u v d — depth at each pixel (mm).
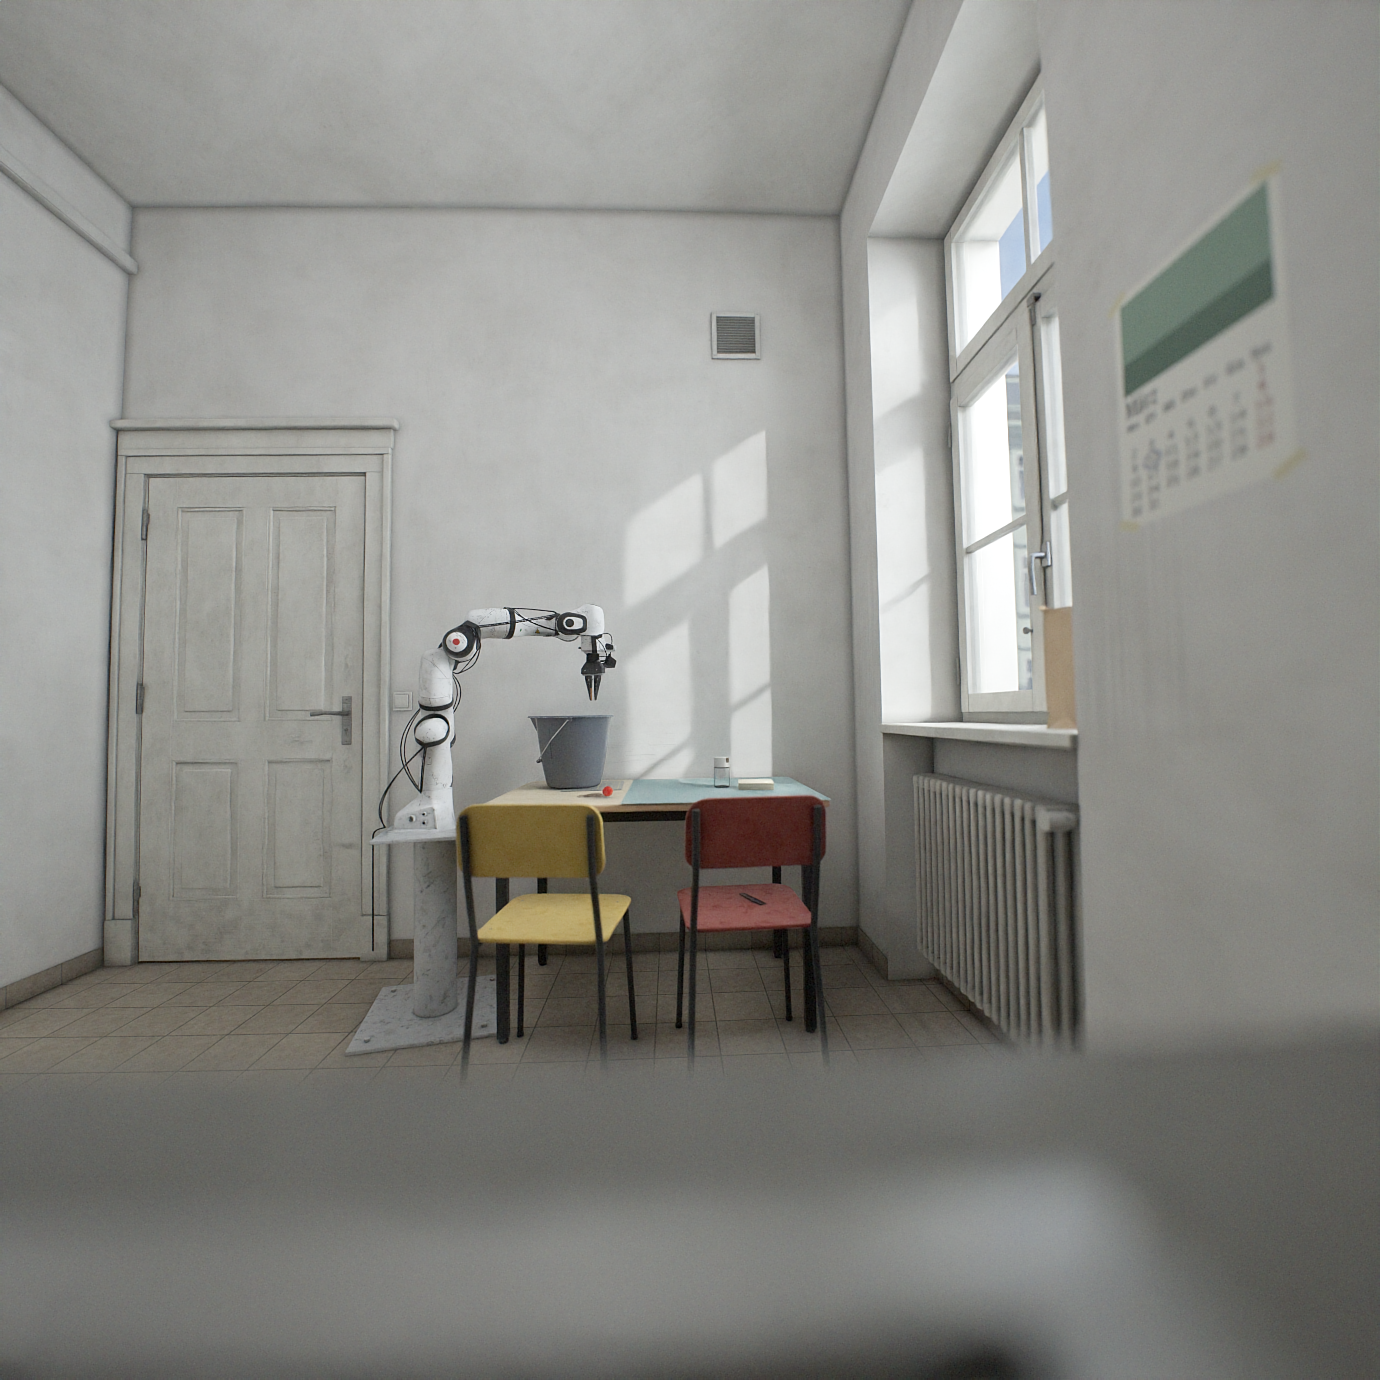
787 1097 179
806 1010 1875
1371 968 670
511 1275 118
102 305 2448
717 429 2655
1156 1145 154
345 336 2599
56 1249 122
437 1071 194
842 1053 201
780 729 2610
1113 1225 127
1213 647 873
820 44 2001
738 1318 109
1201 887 897
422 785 2007
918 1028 1887
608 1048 1802
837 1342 106
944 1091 180
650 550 2618
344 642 2543
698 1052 1774
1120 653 1059
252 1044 1830
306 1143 160
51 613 2242
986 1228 127
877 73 2097
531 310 2641
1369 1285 114
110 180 2442
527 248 2652
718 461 2648
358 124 2248
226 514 2558
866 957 2446
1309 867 740
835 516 2661
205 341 2571
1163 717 966
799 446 2668
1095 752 1126
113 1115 171
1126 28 1002
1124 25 1006
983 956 1650
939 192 2151
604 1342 105
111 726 2460
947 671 2296
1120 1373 97
